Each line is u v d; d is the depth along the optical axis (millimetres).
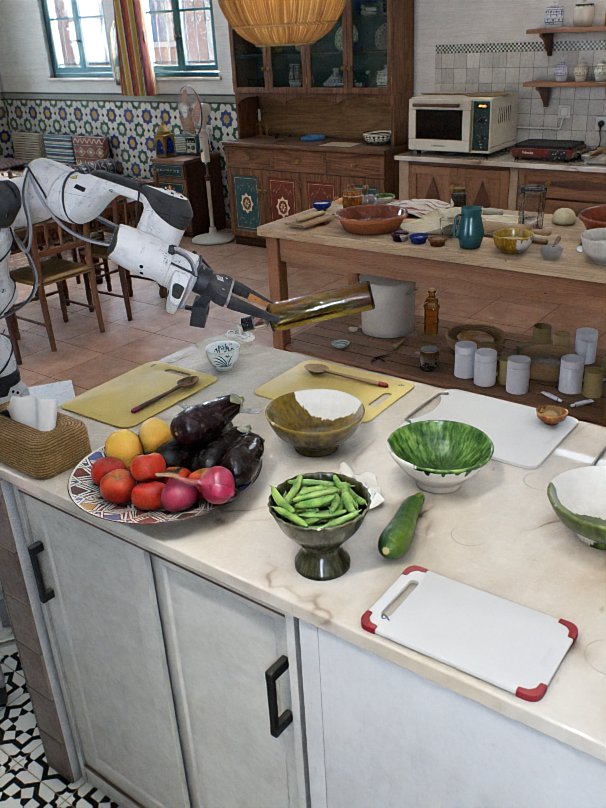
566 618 1183
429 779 1224
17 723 2277
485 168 5274
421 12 5755
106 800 2035
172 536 1424
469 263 3385
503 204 5292
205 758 1717
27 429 1653
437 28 5729
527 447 1632
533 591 1241
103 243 1754
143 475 1448
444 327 4410
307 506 1247
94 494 1498
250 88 6528
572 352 3821
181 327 5206
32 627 1857
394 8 5573
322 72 6085
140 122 7854
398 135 5985
